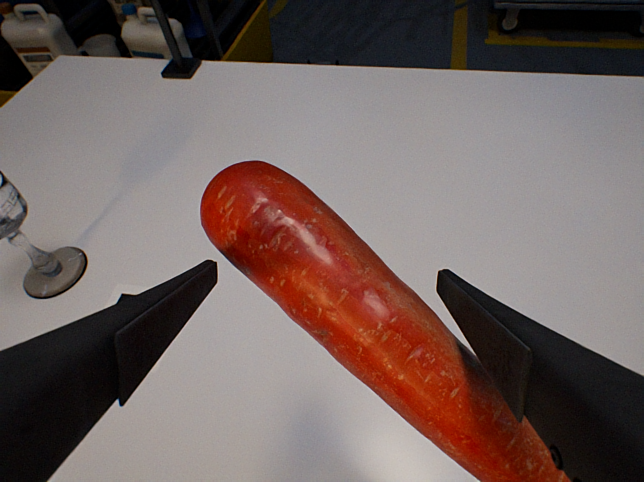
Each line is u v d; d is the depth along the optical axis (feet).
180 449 1.233
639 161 1.820
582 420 0.200
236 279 1.596
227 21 5.377
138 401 1.332
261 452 1.211
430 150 1.969
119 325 0.266
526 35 6.998
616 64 6.270
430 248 1.616
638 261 1.509
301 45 7.379
